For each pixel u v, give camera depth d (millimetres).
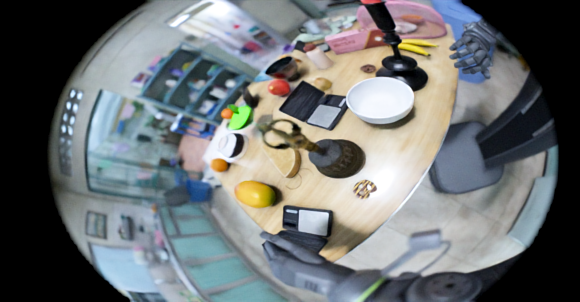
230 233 1552
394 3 132
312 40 516
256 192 323
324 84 363
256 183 351
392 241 717
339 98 334
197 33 2227
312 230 276
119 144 1940
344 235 253
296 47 439
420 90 241
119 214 934
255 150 464
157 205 1290
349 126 317
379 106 276
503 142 222
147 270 491
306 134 373
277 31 1466
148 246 873
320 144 241
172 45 806
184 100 1440
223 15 1568
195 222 1465
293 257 118
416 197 743
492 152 308
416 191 755
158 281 381
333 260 241
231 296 576
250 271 1058
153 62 715
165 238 908
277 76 415
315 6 1152
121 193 1296
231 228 1560
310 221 285
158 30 463
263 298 680
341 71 372
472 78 522
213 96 1687
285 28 1462
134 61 592
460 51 72
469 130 468
